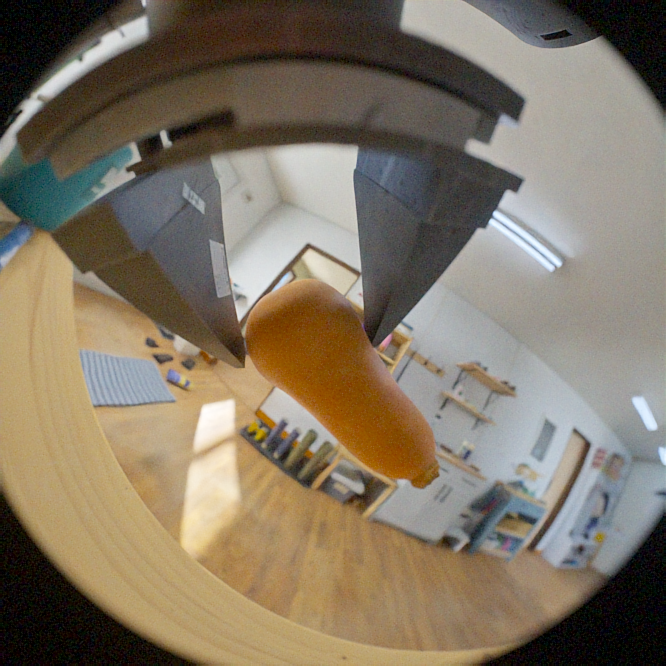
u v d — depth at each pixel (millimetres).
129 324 1204
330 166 1572
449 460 1131
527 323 1507
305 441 1277
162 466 551
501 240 1122
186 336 58
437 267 59
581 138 280
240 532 503
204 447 883
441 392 1692
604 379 951
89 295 896
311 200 2257
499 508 1001
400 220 52
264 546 492
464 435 1536
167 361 1305
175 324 52
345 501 1181
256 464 1067
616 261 474
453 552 815
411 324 1949
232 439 1147
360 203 81
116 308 1165
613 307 621
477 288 1715
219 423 1205
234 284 2035
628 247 364
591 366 1055
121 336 1007
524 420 1485
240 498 708
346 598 326
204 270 59
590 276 694
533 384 1604
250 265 2299
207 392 1447
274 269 2253
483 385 1682
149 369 1044
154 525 51
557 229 723
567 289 916
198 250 54
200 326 56
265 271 2253
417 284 65
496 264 1323
